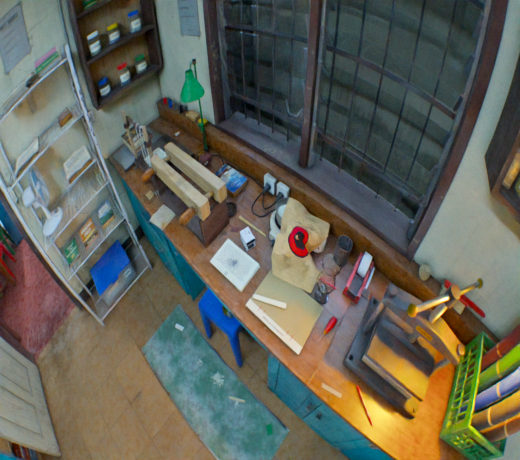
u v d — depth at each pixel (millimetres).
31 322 1682
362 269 976
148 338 1754
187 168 1146
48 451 944
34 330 1642
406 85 728
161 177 1165
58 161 1247
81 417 1319
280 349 891
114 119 1551
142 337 1755
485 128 471
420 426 671
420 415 695
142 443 1313
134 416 1412
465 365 683
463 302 755
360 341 851
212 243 1159
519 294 533
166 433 1377
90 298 1912
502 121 387
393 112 1740
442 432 613
